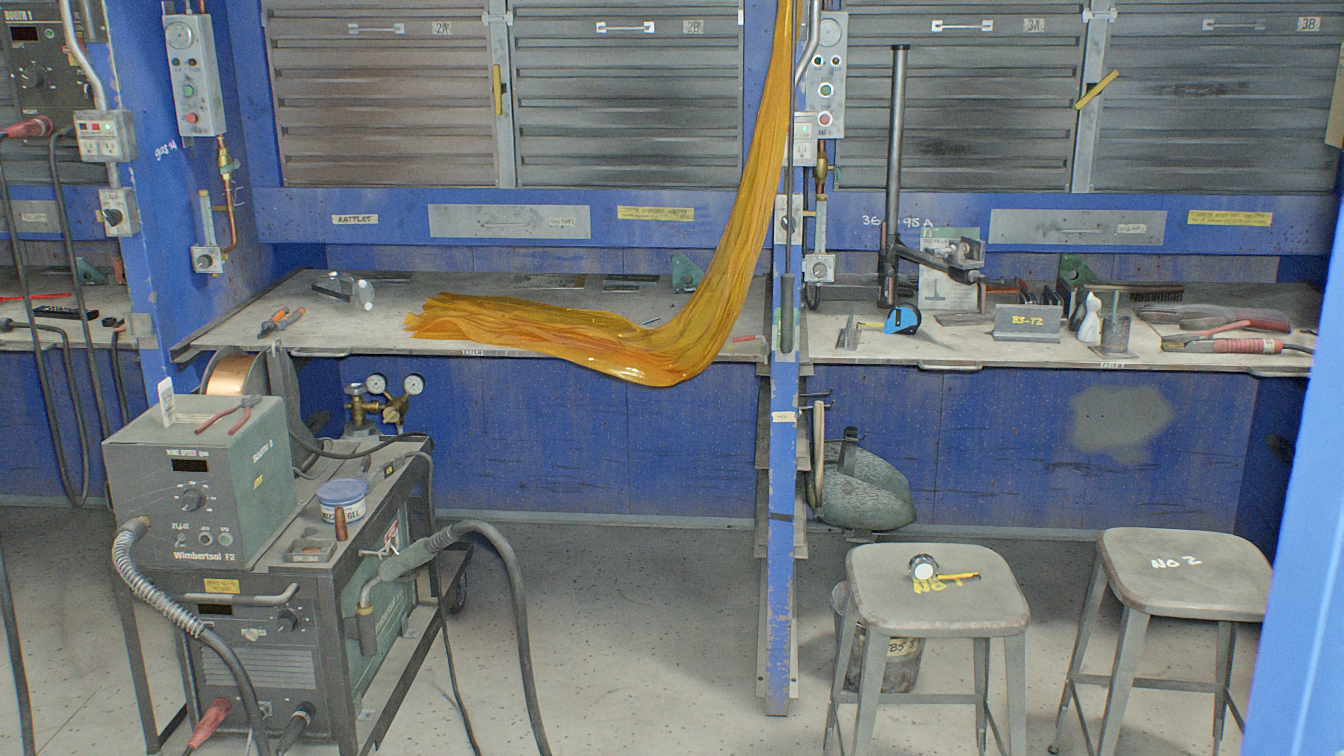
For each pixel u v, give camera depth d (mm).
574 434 3780
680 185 3021
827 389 3650
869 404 3655
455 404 3782
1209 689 2611
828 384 3645
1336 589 549
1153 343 2718
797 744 2774
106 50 2459
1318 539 571
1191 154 2877
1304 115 2823
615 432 3765
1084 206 2927
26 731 2253
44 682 3042
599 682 3019
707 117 2952
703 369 3665
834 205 2983
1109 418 3600
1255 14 2760
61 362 3859
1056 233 2953
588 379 3711
